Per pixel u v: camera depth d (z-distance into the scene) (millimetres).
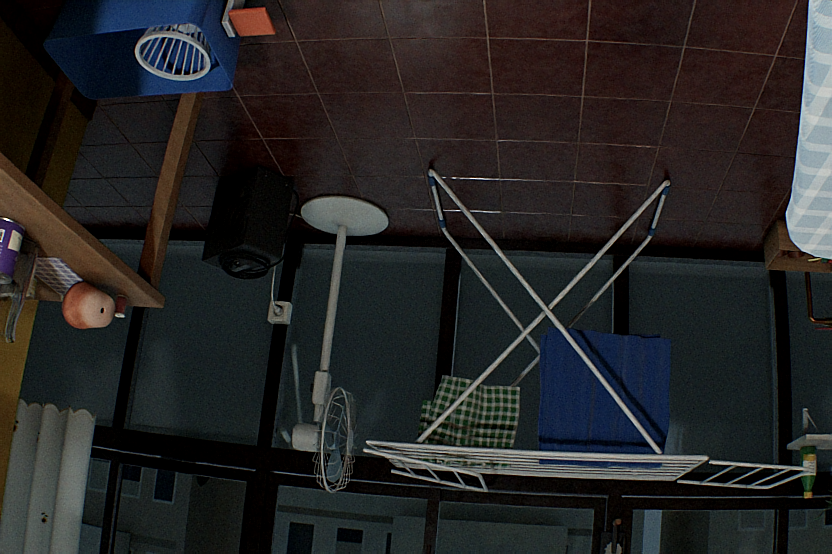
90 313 1538
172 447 2972
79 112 2234
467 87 2138
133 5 1595
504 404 2561
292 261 3194
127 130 2493
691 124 2172
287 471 2886
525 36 1894
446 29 1900
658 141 2286
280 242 2686
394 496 2829
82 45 1784
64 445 2872
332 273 2925
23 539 2770
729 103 2042
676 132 2224
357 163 2616
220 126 2442
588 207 2759
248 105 2312
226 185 2818
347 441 2670
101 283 1622
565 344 2434
